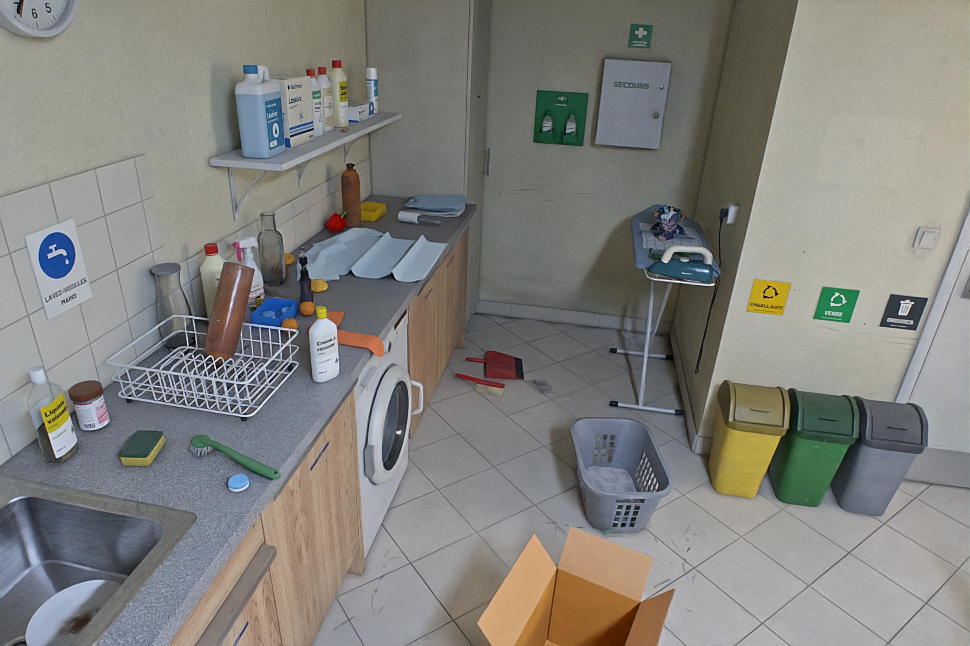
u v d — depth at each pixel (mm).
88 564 1338
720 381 2838
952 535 2565
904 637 2112
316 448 1710
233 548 1234
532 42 3555
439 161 3436
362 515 2229
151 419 1556
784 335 2687
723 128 3227
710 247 3080
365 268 2526
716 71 3441
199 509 1283
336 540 1959
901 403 2591
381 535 2464
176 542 1195
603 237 3972
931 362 2616
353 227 3003
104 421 1511
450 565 2343
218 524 1248
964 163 2267
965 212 2338
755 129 2567
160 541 1196
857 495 2626
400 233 2966
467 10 3078
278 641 1600
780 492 2716
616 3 3389
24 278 1381
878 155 2313
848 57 2195
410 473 2808
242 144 2027
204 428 1533
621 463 2869
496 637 1633
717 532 2547
